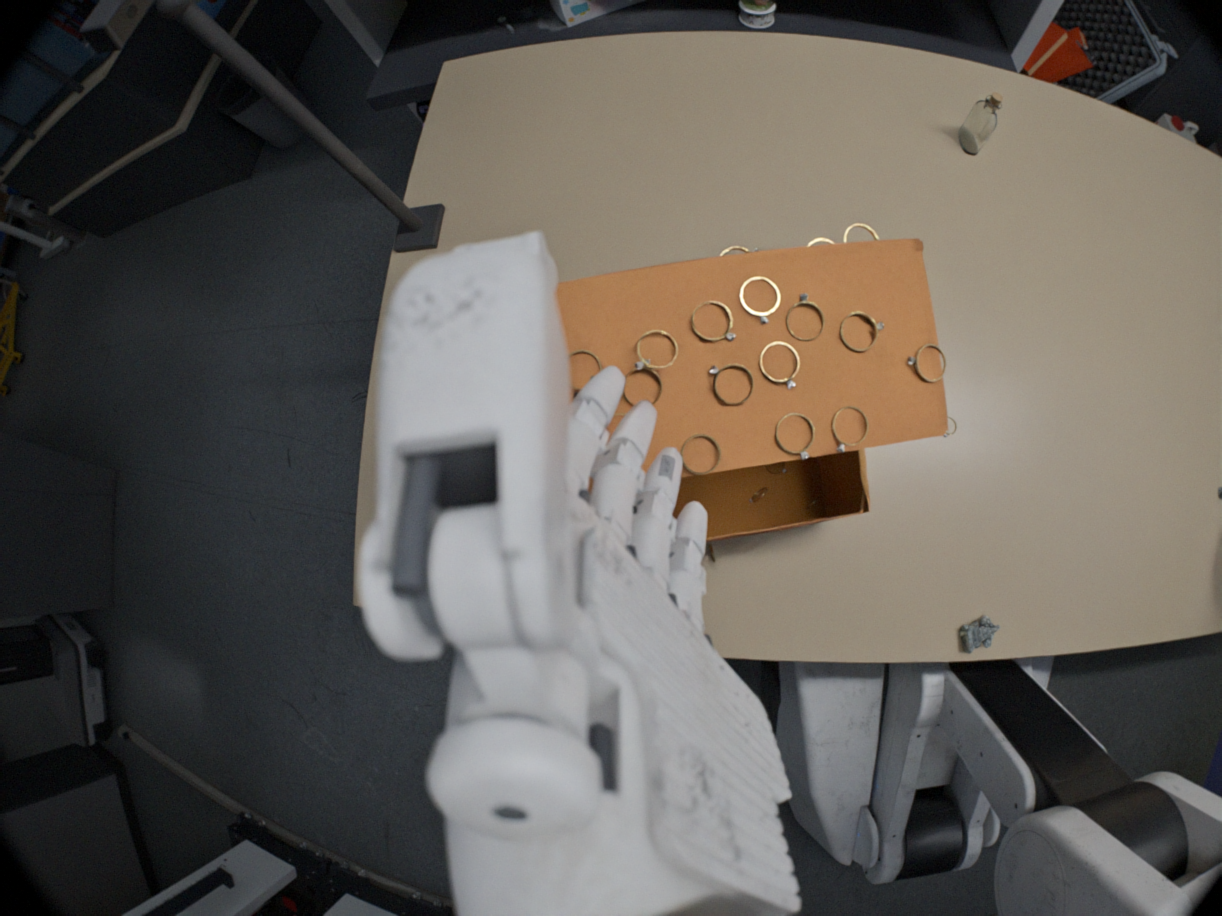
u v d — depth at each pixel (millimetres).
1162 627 382
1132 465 409
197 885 876
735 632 474
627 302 228
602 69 553
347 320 1409
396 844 1248
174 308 1594
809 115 504
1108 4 653
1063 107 447
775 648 466
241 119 1313
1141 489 405
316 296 1442
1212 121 744
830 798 742
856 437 226
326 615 1339
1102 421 421
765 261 221
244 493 1430
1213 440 383
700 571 173
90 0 1972
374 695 1294
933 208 473
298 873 1183
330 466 1374
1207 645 881
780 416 228
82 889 980
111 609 1555
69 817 1085
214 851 1378
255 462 1430
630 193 530
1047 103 452
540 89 565
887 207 482
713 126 522
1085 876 212
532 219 546
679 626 94
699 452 233
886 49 495
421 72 792
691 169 521
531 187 550
